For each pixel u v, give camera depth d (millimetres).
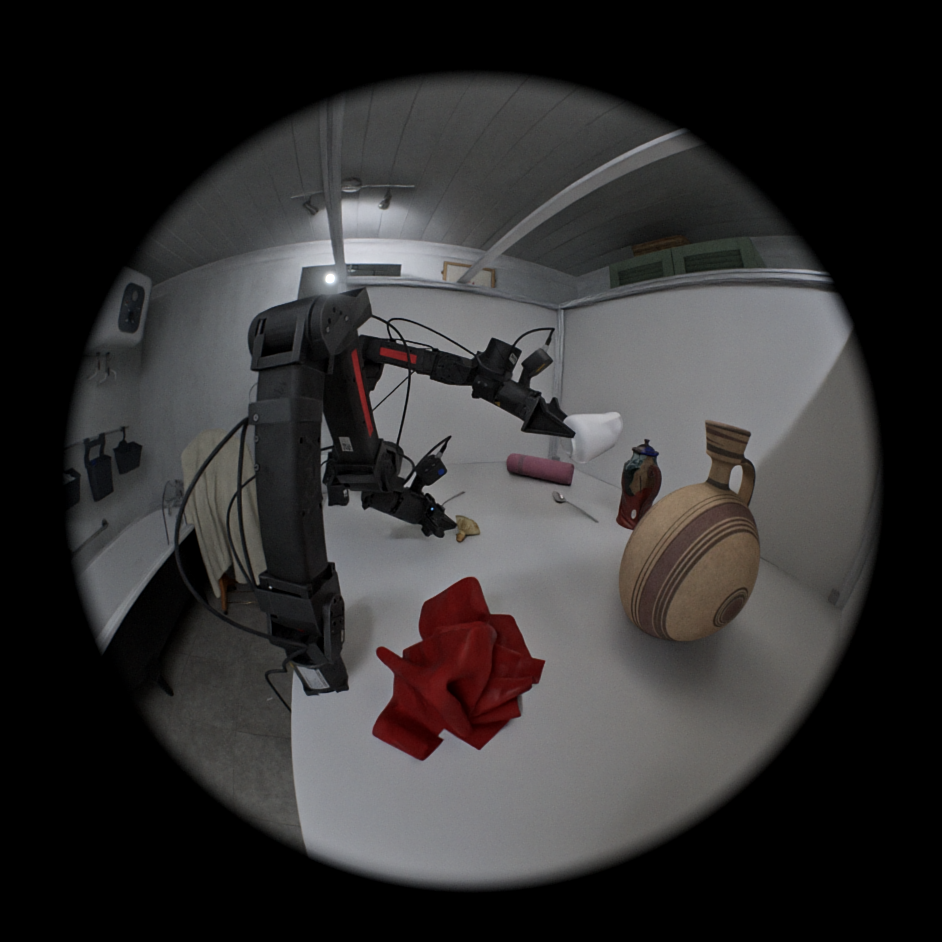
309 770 134
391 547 572
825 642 144
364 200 848
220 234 657
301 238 1064
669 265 780
